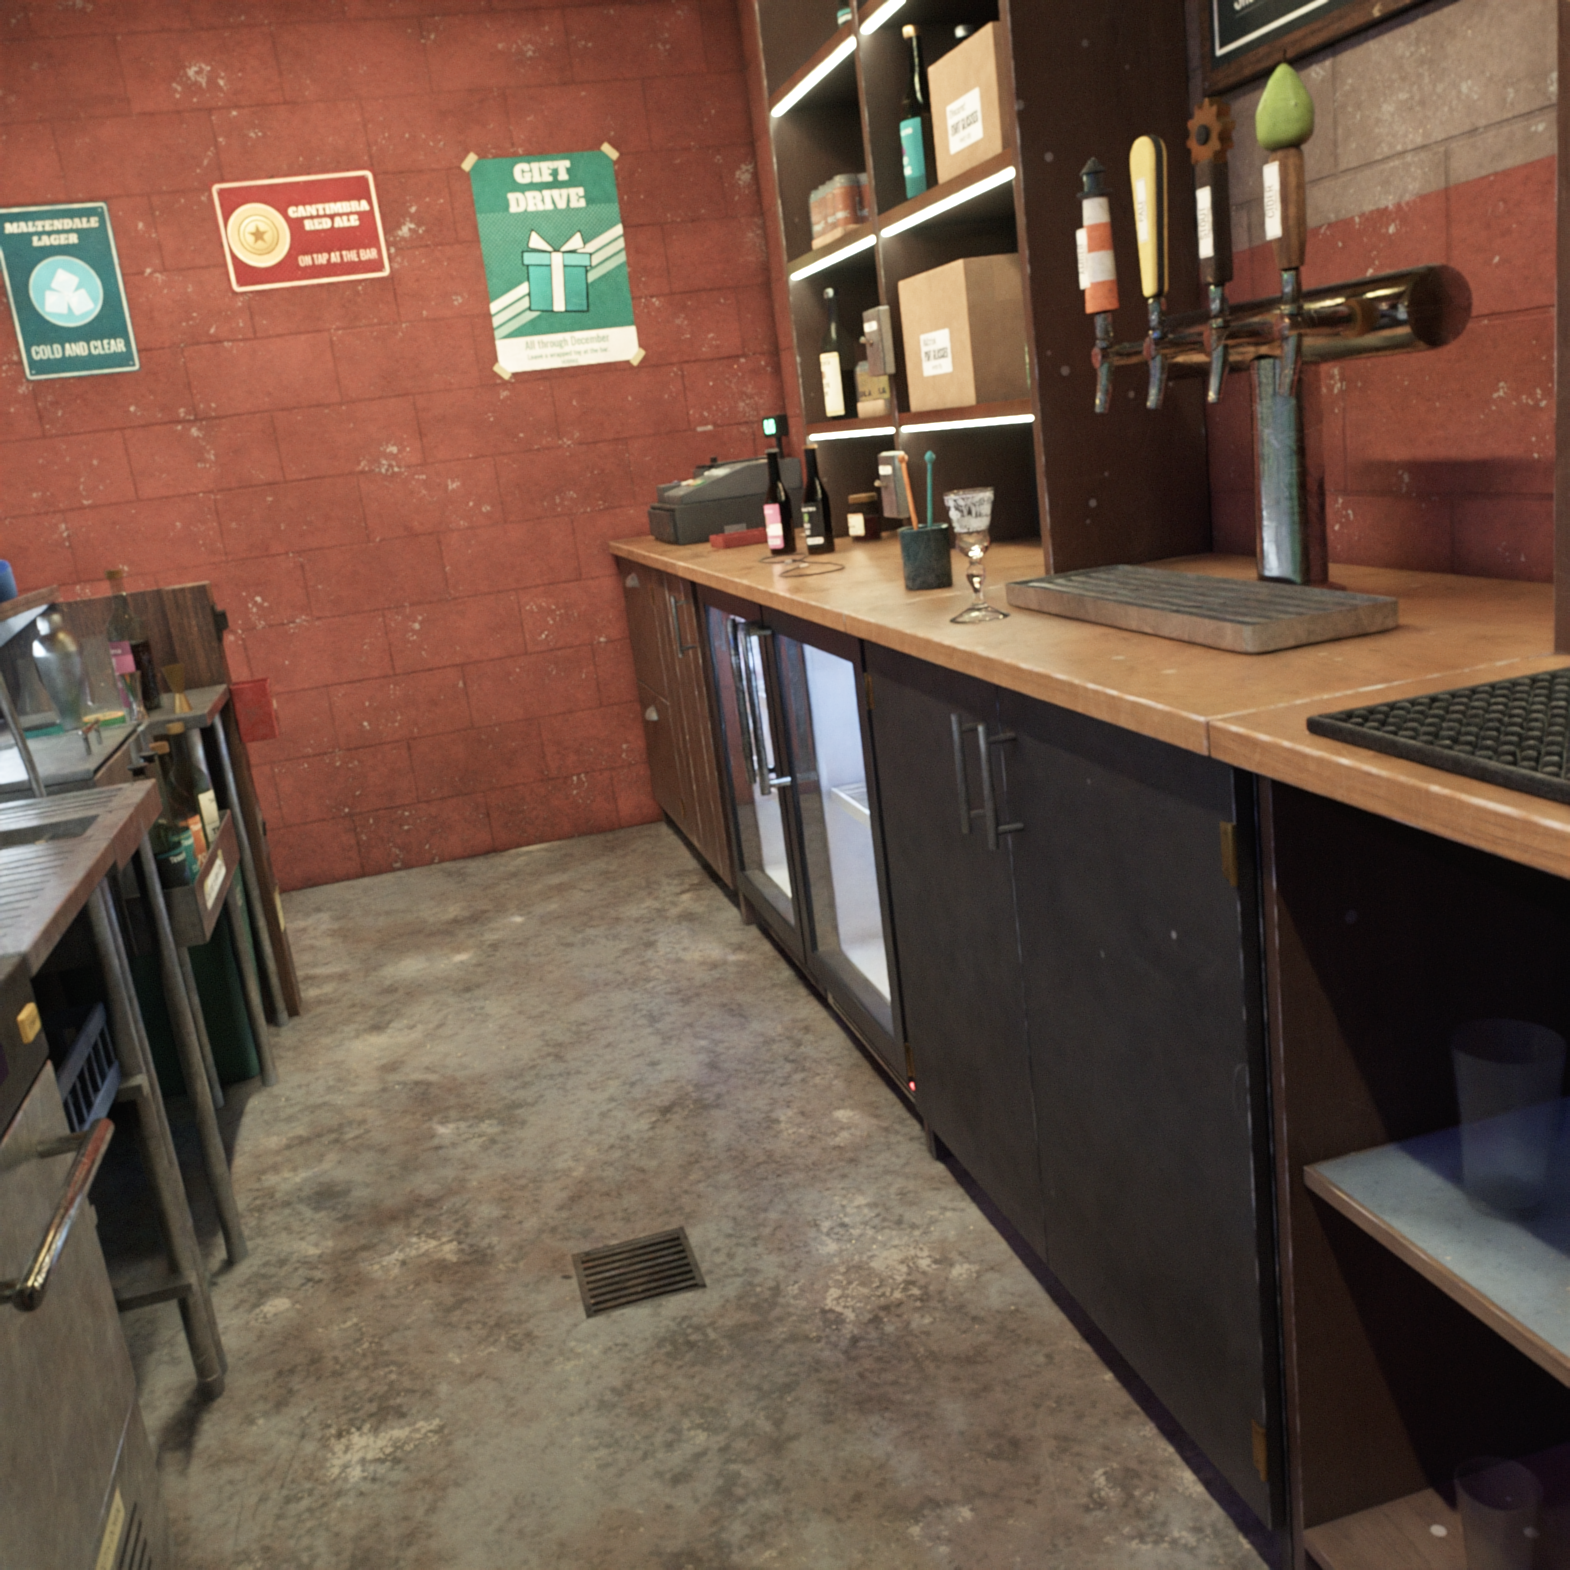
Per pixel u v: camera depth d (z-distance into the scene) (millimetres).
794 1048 2859
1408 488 1832
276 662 4283
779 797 2930
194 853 2477
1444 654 1332
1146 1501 1592
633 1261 2192
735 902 3789
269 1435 1895
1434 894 1276
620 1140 2574
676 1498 1688
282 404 4145
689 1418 1822
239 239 4029
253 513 4184
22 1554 1111
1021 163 2090
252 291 4063
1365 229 1822
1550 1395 1437
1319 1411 1363
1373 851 1250
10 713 2120
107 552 4105
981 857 1847
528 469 4357
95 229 3933
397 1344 2056
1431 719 1056
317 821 4407
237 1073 3038
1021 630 1774
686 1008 3129
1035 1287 1998
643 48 4201
